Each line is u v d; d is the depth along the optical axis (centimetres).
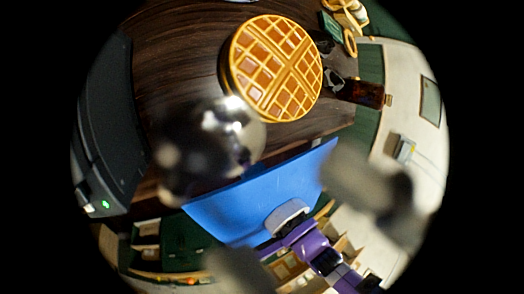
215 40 9.9
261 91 12.9
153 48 6.1
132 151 6.7
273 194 23.8
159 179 14.0
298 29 10.3
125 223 67.8
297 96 15.8
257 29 8.6
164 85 9.7
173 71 9.5
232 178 137.5
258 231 30.5
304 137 26.5
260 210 24.4
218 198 16.9
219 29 9.2
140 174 7.4
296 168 23.6
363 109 91.9
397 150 57.9
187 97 12.1
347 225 106.5
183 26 6.5
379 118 75.6
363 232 86.0
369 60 56.8
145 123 10.1
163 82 9.4
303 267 74.7
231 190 17.4
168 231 81.1
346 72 25.2
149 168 12.4
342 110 31.7
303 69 14.1
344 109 32.2
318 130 28.4
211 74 12.3
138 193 12.1
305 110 17.6
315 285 49.9
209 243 78.7
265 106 14.3
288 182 24.6
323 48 14.5
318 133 29.0
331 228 111.4
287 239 22.1
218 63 11.9
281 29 9.6
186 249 67.9
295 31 10.2
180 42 7.8
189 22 6.5
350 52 20.3
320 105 24.7
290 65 13.2
